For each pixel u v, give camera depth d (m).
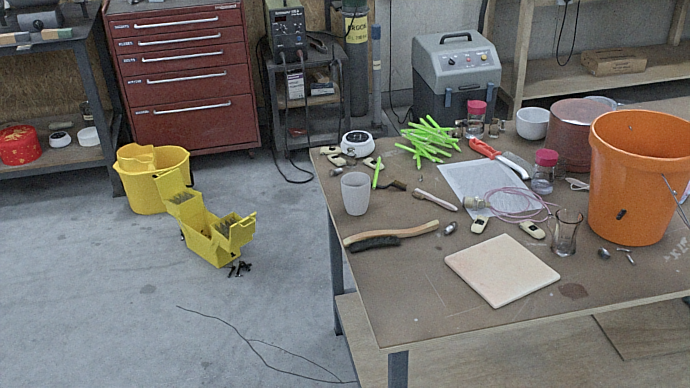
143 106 3.251
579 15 4.063
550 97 4.174
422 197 1.777
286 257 2.857
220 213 3.176
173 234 3.040
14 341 2.479
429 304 1.422
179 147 3.247
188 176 3.212
